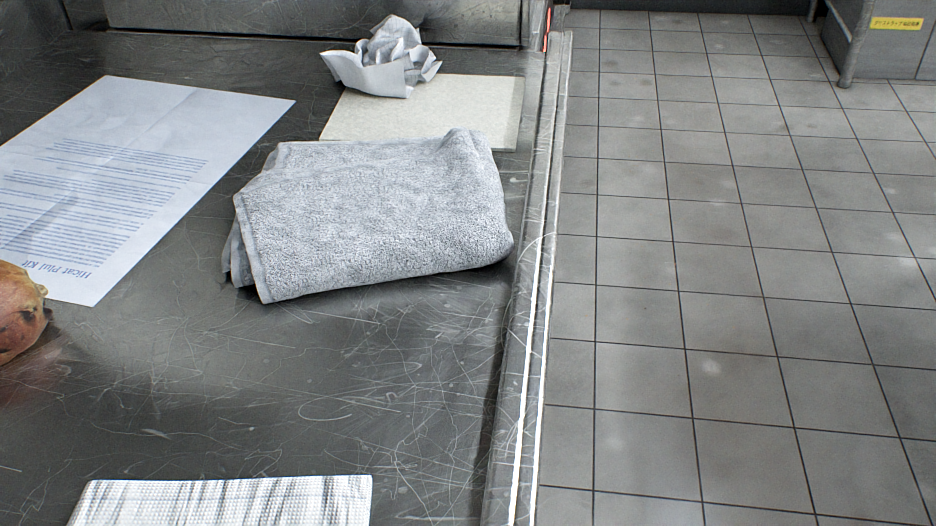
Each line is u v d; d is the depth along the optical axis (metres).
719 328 1.837
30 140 0.854
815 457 1.553
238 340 0.613
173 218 0.739
